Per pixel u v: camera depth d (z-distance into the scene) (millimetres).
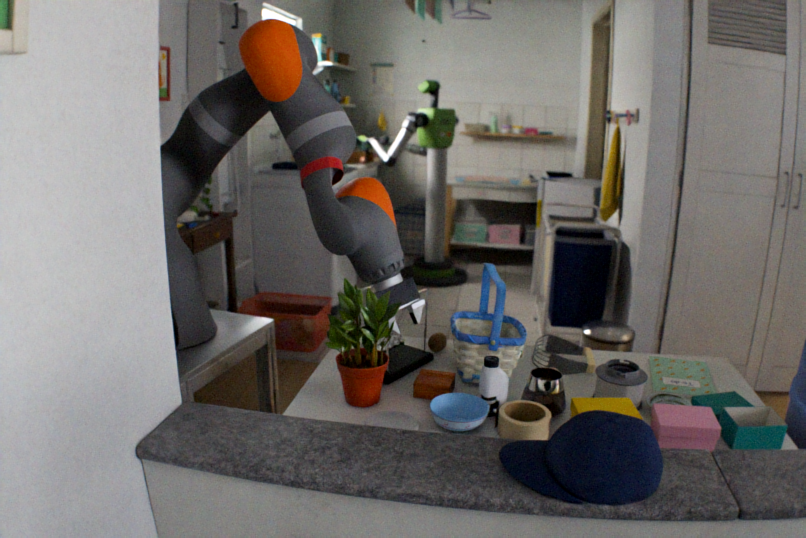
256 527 877
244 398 2701
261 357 1524
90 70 702
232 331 1428
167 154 1269
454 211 5549
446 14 5168
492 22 5120
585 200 3891
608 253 2956
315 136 1129
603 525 775
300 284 3690
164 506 903
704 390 1195
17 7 527
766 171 2490
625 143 3090
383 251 1151
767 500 733
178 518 904
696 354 2773
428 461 869
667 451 883
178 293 1306
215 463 844
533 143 5340
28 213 619
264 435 925
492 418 1118
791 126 2405
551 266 2986
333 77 5395
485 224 5130
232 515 879
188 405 1007
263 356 1517
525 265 5201
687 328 2749
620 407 1043
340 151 1139
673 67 2466
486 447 909
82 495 729
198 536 907
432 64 5310
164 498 897
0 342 582
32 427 634
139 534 871
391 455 883
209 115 1178
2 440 579
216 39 2835
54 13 611
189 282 1330
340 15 5323
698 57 2413
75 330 722
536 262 4277
